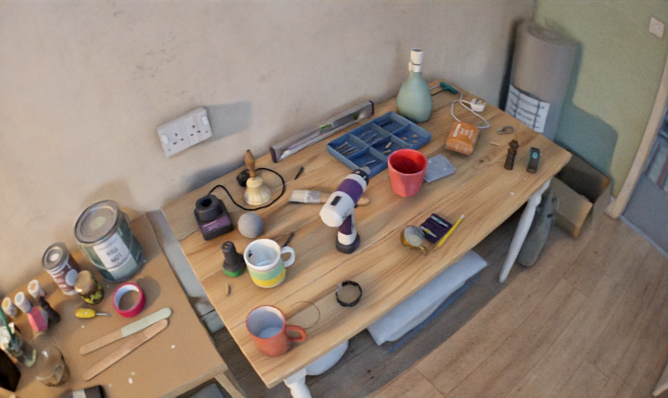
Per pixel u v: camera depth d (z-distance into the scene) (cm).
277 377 75.9
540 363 142.9
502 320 161.3
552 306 163.1
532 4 182.6
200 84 103.5
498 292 172.3
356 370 149.6
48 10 61.8
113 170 98.6
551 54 162.8
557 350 146.0
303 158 126.9
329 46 123.7
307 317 86.7
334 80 133.1
